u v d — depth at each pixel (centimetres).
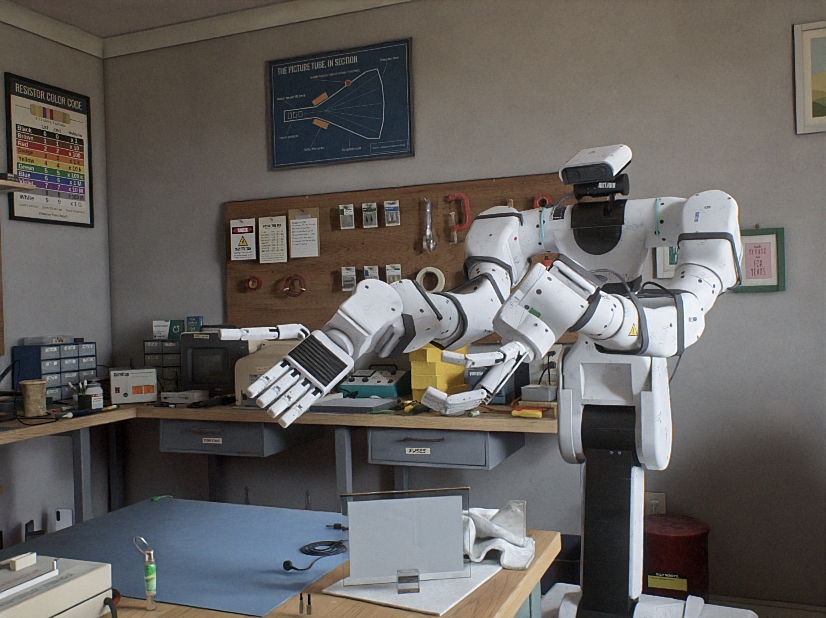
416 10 316.1
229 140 351.6
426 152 315.6
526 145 299.9
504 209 173.2
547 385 272.2
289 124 338.7
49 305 346.2
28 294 336.1
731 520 274.3
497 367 108.6
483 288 146.1
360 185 327.1
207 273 357.5
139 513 149.0
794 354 265.8
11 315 328.0
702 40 275.2
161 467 369.5
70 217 357.1
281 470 344.3
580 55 291.5
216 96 353.9
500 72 303.3
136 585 110.0
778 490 268.4
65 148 355.4
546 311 112.9
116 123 376.2
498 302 147.6
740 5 270.3
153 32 361.7
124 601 104.6
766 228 266.0
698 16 275.6
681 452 280.3
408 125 317.5
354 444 330.3
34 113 340.1
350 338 117.1
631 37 284.4
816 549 264.3
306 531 134.0
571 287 116.3
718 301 274.7
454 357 102.5
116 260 377.6
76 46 362.7
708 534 277.3
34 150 339.7
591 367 170.4
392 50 319.6
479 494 309.6
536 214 171.0
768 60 267.3
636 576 164.1
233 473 354.0
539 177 295.4
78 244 362.2
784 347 267.0
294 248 331.0
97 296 372.2
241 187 349.6
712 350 275.7
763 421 269.9
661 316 132.1
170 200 364.7
